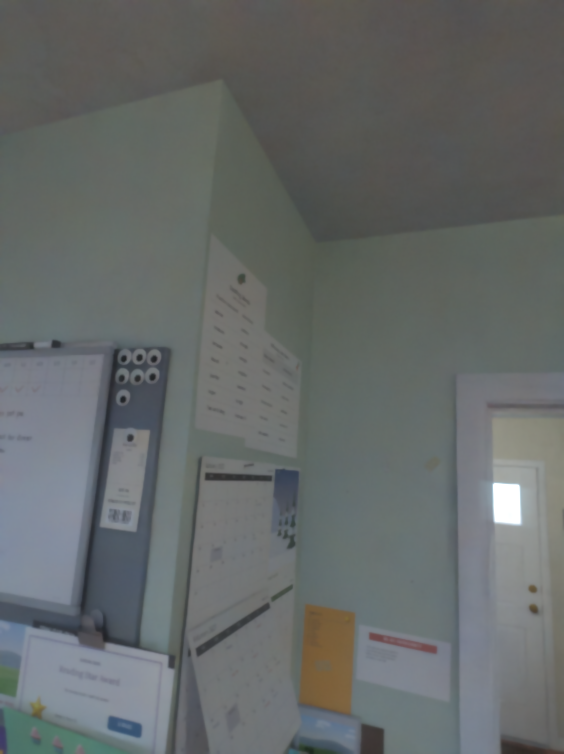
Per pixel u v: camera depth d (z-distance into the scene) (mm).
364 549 1013
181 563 593
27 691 597
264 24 624
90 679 570
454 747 888
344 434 1078
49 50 683
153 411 623
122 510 607
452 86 703
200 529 624
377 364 1085
